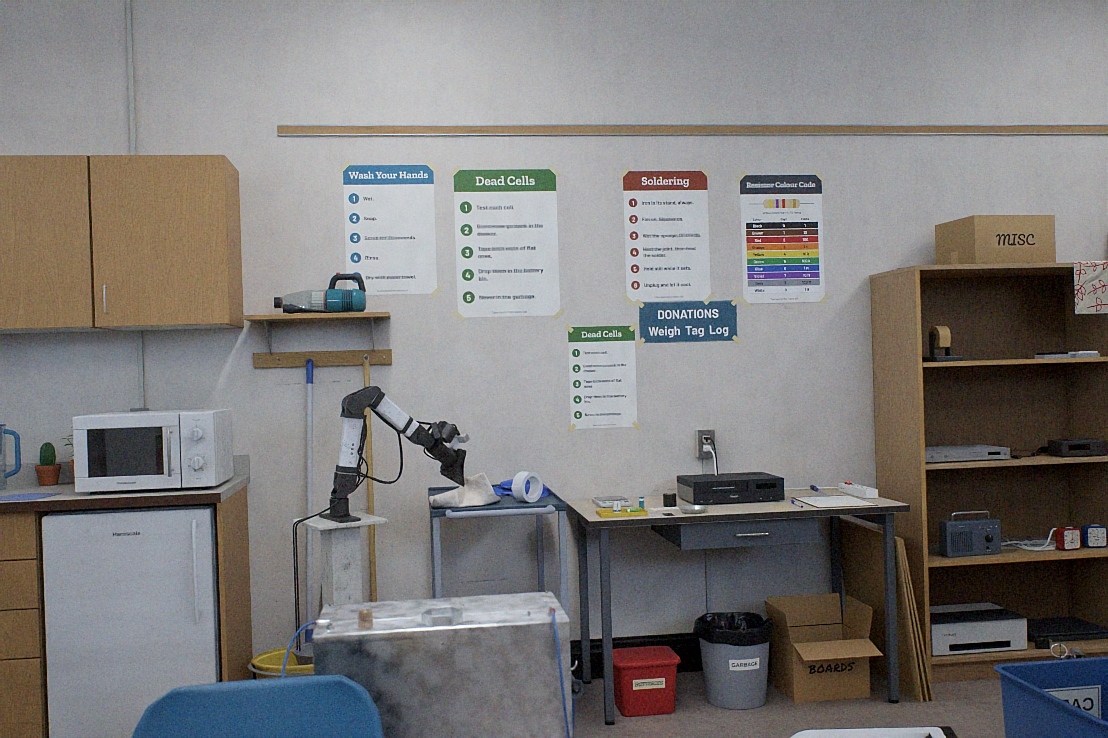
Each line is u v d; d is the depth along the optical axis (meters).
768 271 4.279
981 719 3.565
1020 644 4.034
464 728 1.783
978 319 4.385
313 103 4.040
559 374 4.168
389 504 4.081
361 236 4.063
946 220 4.382
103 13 3.938
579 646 4.168
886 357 4.200
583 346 4.179
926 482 4.356
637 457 4.210
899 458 4.116
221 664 3.521
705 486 3.884
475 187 4.121
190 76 3.980
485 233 4.126
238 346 4.005
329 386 4.050
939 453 4.005
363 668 1.760
